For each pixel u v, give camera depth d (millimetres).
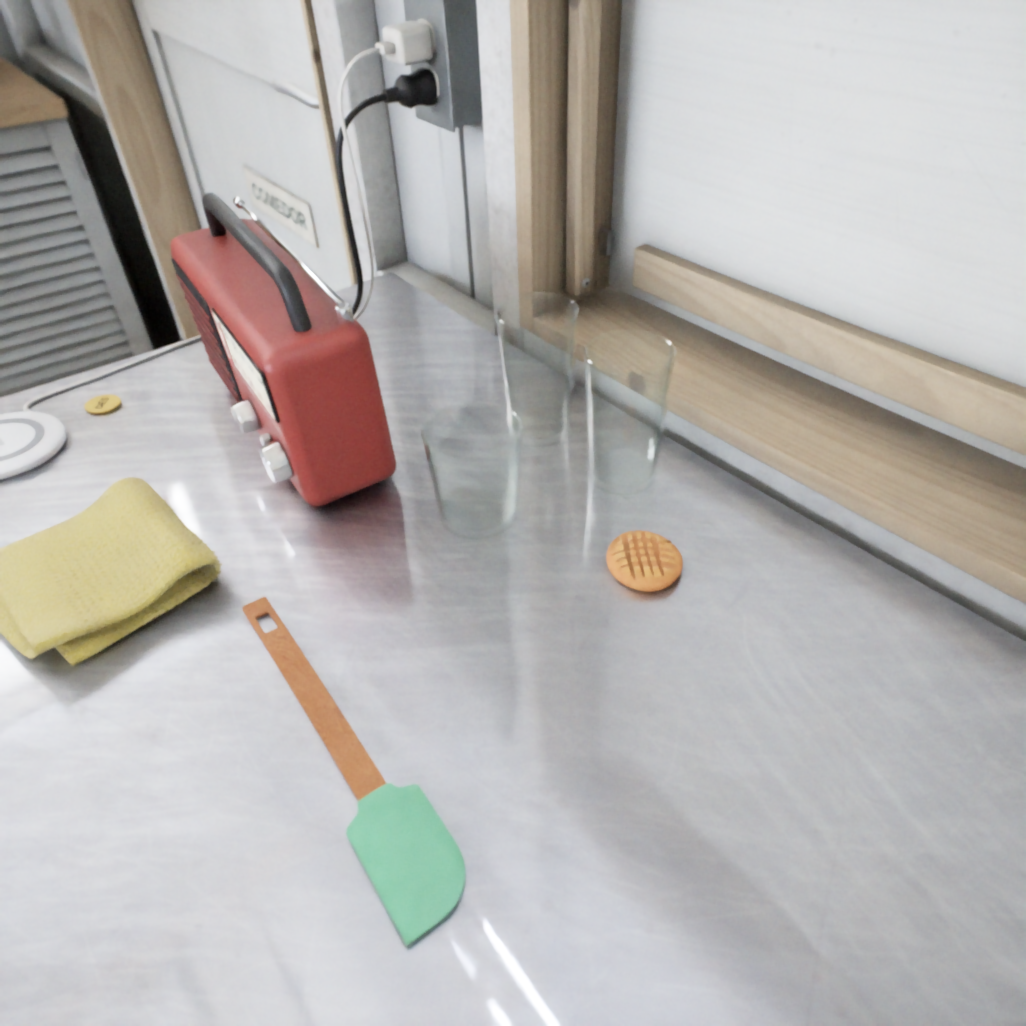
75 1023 426
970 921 443
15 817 510
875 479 647
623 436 774
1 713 567
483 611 613
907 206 630
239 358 674
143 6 1686
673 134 769
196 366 903
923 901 450
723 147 732
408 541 675
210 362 848
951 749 516
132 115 1798
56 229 1864
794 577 627
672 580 619
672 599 614
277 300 675
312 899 461
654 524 678
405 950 439
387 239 1124
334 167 1093
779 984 422
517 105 763
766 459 694
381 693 561
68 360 2010
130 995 433
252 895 465
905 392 672
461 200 996
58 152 1804
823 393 741
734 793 496
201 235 780
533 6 711
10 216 1811
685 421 764
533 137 770
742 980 424
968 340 635
